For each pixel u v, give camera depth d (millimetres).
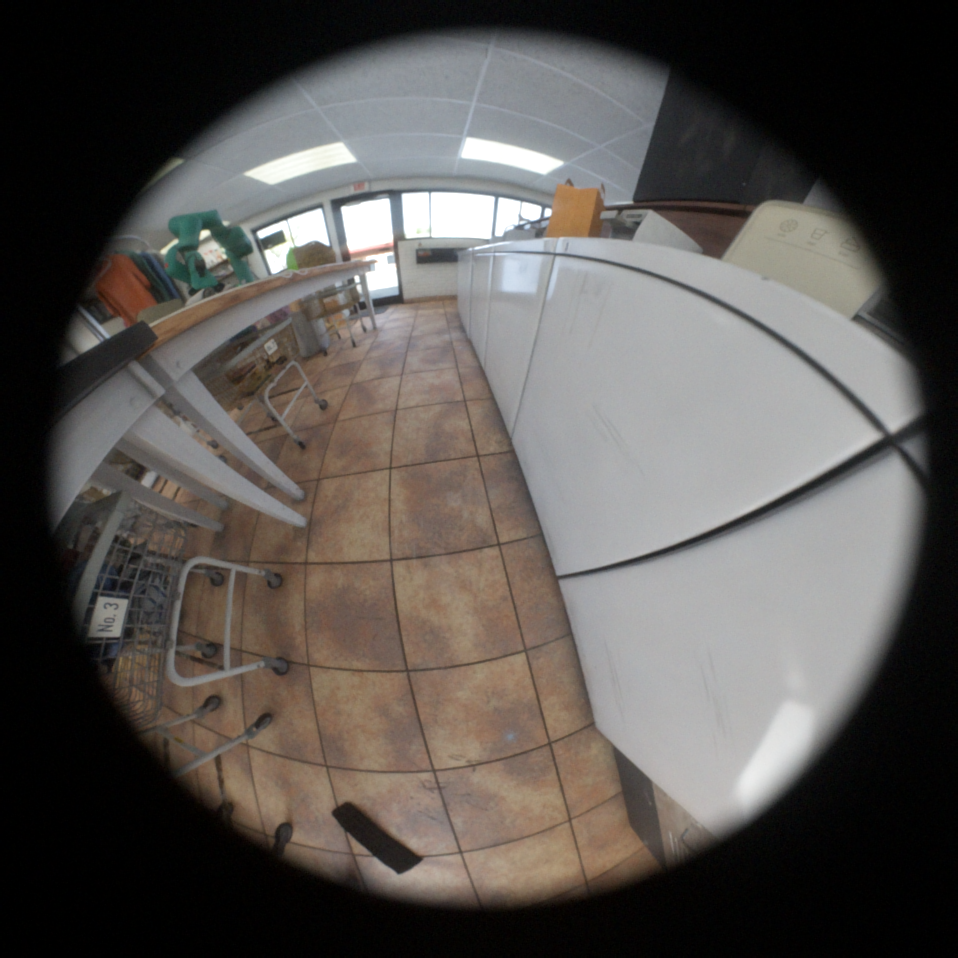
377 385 1302
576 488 515
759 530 102
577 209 333
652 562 271
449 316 2321
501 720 380
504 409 1056
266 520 673
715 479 161
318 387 1296
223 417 331
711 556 161
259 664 254
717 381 138
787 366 58
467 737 333
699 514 186
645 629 257
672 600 213
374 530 754
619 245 182
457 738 327
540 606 645
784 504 82
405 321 2191
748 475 118
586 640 462
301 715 253
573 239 263
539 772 239
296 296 559
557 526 645
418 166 864
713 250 224
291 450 928
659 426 245
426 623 580
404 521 793
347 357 1587
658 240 271
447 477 927
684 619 182
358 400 1201
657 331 199
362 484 864
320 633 474
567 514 576
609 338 299
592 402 399
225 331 260
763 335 71
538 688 457
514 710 405
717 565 150
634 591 305
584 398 423
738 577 117
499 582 692
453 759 272
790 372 57
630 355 266
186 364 164
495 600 653
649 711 176
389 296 2778
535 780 217
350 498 817
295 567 594
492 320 972
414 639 540
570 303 367
